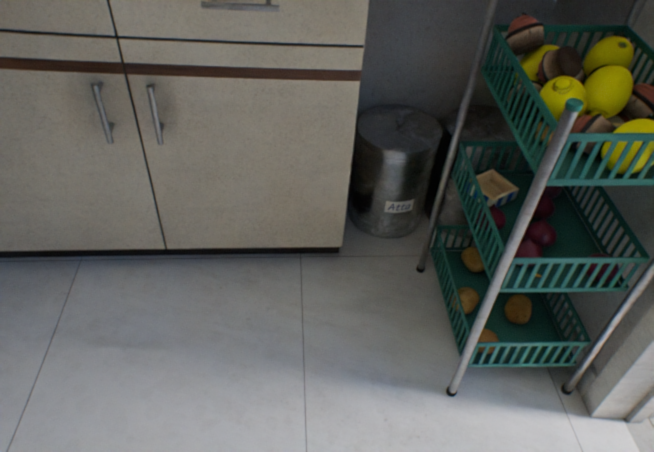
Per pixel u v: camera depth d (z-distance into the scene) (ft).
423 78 5.143
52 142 3.886
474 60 3.624
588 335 4.243
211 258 5.060
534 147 2.890
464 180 3.966
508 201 4.068
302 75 3.646
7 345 4.307
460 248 4.886
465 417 4.099
